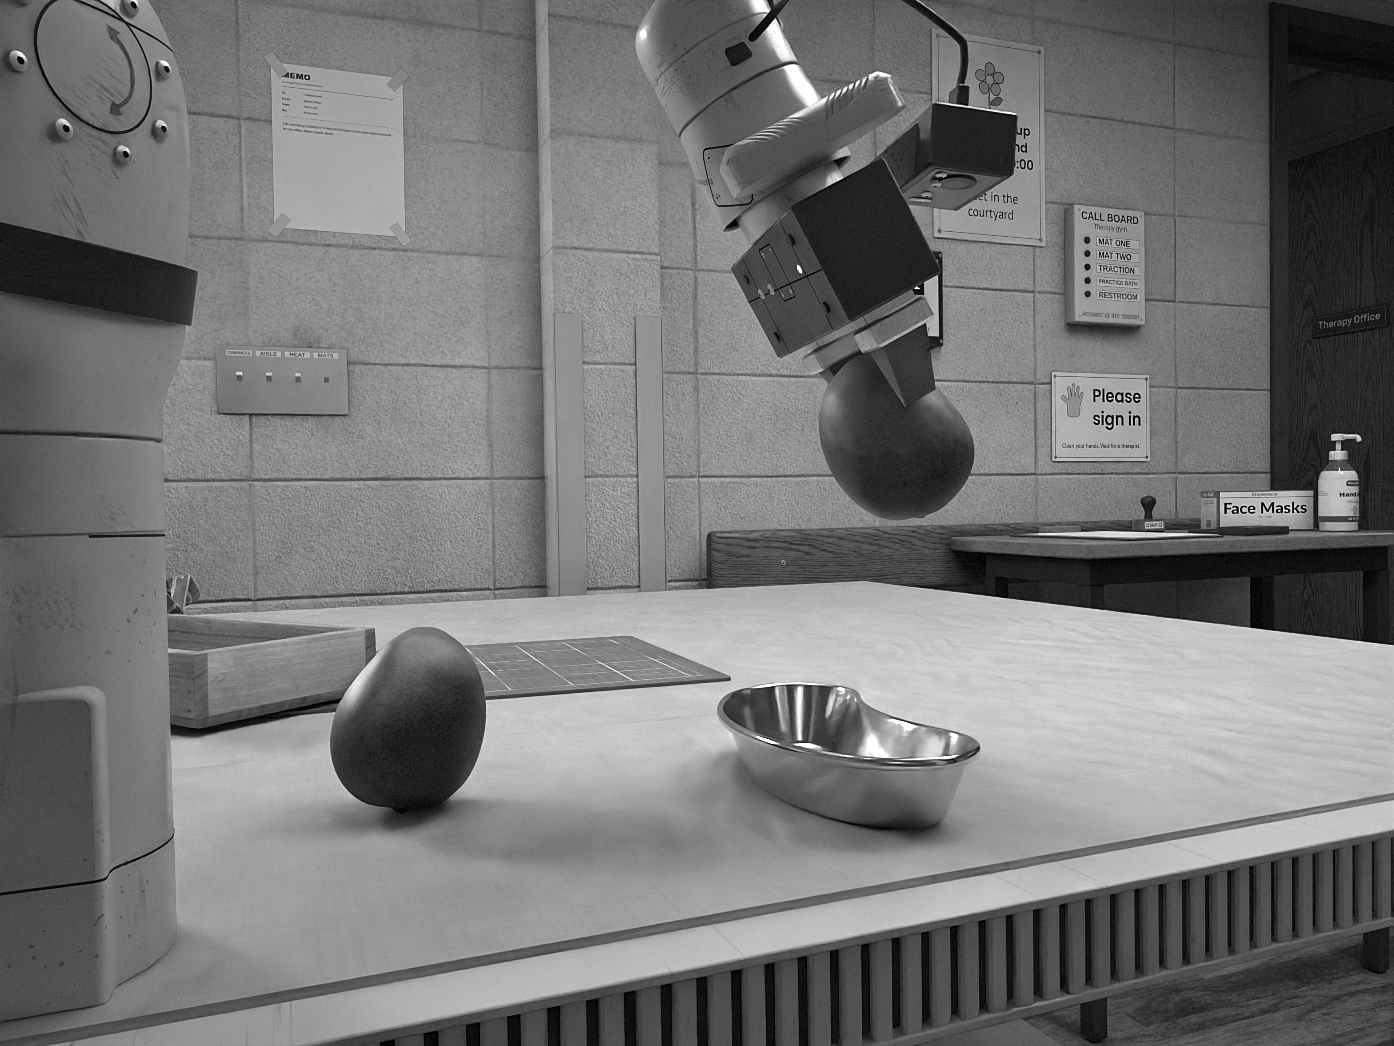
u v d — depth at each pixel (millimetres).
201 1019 311
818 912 385
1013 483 2328
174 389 1736
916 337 502
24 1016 307
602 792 538
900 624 1230
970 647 1033
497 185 1917
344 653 780
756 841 456
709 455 2072
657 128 2023
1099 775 555
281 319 1792
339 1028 305
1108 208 2364
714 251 2069
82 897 312
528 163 1937
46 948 309
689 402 2056
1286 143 2581
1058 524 2275
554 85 1850
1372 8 2694
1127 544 1817
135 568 336
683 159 2043
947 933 380
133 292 331
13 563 306
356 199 1831
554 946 355
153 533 347
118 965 327
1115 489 2428
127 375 333
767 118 499
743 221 532
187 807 523
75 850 311
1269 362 2590
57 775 309
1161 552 1844
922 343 505
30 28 303
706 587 2075
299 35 1795
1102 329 2407
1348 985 2081
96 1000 314
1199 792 520
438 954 347
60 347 313
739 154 461
